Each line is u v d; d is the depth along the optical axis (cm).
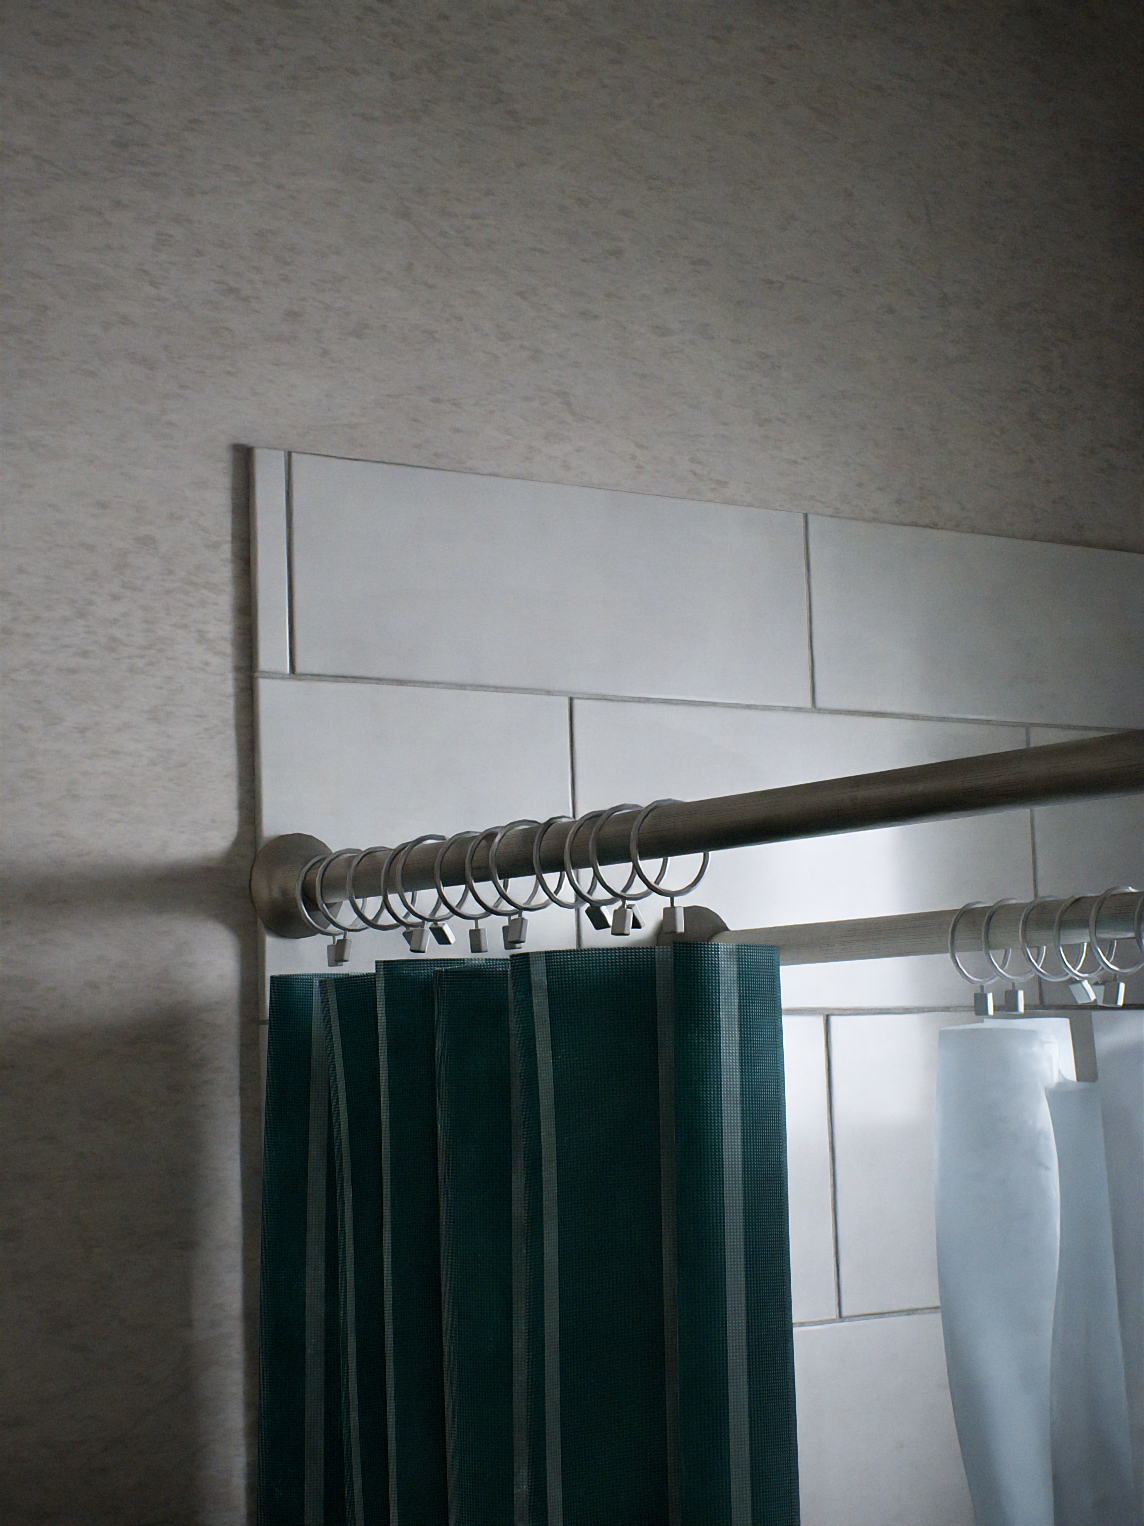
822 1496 177.8
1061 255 205.0
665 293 182.2
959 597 193.9
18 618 152.5
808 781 183.8
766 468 185.7
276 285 164.7
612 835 132.5
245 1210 156.6
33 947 150.8
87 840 153.4
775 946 134.4
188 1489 152.6
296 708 161.3
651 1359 130.0
